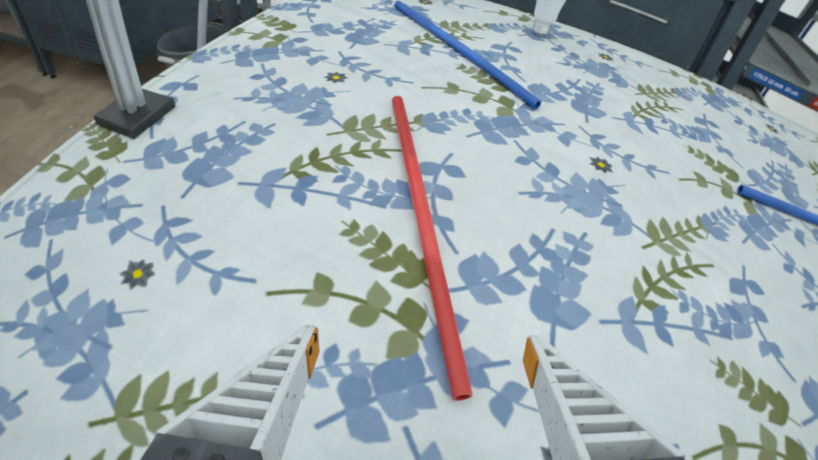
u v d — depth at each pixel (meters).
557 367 0.144
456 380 0.238
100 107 1.563
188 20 1.681
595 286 0.308
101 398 0.212
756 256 0.353
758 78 0.740
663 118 0.497
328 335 0.260
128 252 0.280
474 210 0.345
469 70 0.502
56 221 0.288
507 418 0.237
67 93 1.617
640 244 0.343
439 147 0.394
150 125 0.371
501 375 0.255
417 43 0.536
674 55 0.788
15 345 0.220
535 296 0.296
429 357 0.258
